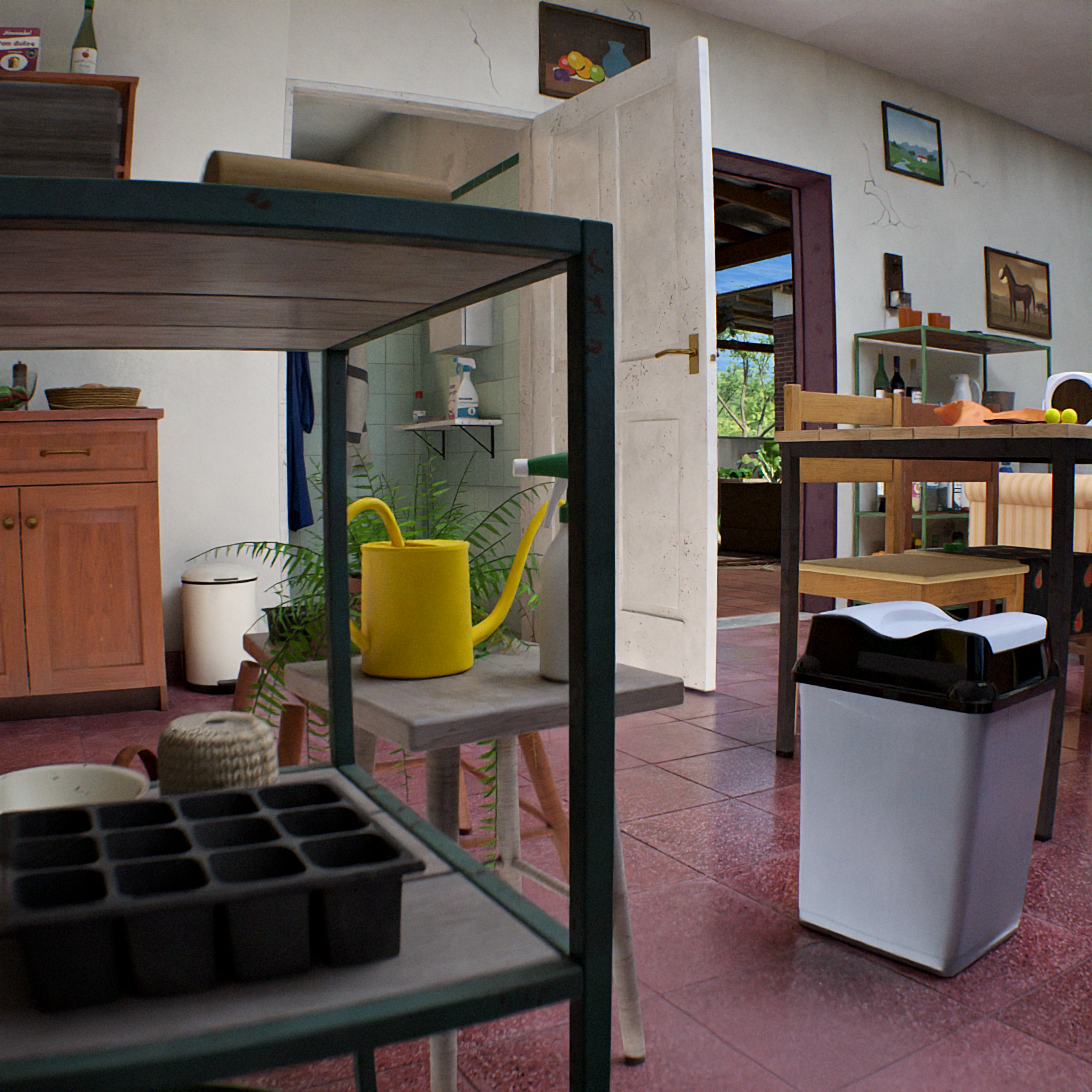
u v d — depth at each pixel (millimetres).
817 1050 1105
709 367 2996
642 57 3944
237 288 478
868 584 2277
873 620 1370
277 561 3396
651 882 1649
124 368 3096
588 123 3435
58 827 496
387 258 424
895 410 2654
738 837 1850
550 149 3626
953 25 4022
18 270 395
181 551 3233
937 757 1248
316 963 447
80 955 383
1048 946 1312
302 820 518
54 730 2552
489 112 3651
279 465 3376
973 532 3910
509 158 4175
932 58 4428
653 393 3209
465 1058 1111
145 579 2757
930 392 4900
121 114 3004
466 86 3593
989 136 5075
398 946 459
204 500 3260
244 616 3103
